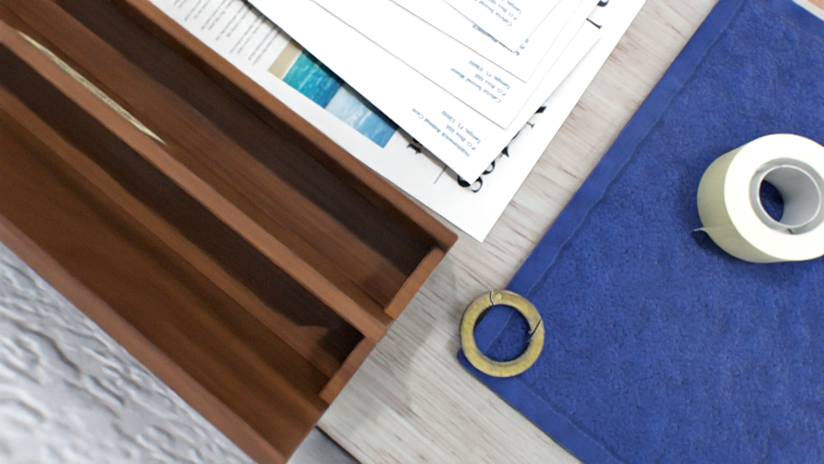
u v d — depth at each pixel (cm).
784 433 20.0
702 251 21.1
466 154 21.6
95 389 15.4
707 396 20.2
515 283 21.0
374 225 21.1
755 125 21.9
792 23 22.7
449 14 22.5
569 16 22.7
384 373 21.0
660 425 20.1
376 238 21.0
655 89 22.3
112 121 14.9
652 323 20.7
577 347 20.6
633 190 21.6
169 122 21.9
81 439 13.1
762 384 20.3
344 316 14.0
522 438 20.5
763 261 20.4
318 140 16.8
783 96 22.1
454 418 20.7
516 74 22.1
